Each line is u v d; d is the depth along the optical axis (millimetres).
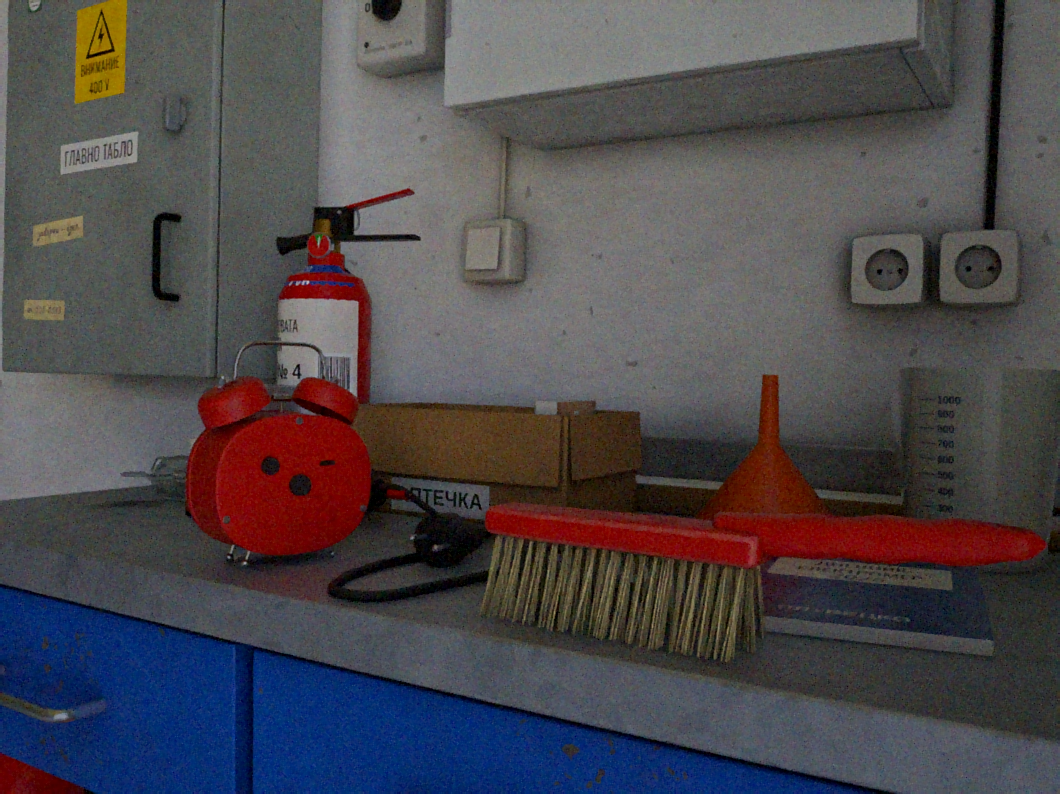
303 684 568
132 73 1240
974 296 853
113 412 1561
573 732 475
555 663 468
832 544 435
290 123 1273
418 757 525
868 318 949
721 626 458
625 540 485
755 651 470
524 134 1059
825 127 968
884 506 831
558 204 1129
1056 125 861
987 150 891
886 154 938
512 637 486
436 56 1177
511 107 951
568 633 496
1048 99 864
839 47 765
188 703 622
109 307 1268
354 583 601
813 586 579
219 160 1258
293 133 1278
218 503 615
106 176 1269
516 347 1161
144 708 645
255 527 633
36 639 709
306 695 567
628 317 1084
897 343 936
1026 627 523
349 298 1104
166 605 616
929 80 828
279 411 689
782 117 962
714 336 1032
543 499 812
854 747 395
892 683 423
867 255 901
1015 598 594
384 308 1265
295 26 1273
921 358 924
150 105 1222
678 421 1054
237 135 1196
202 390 1449
